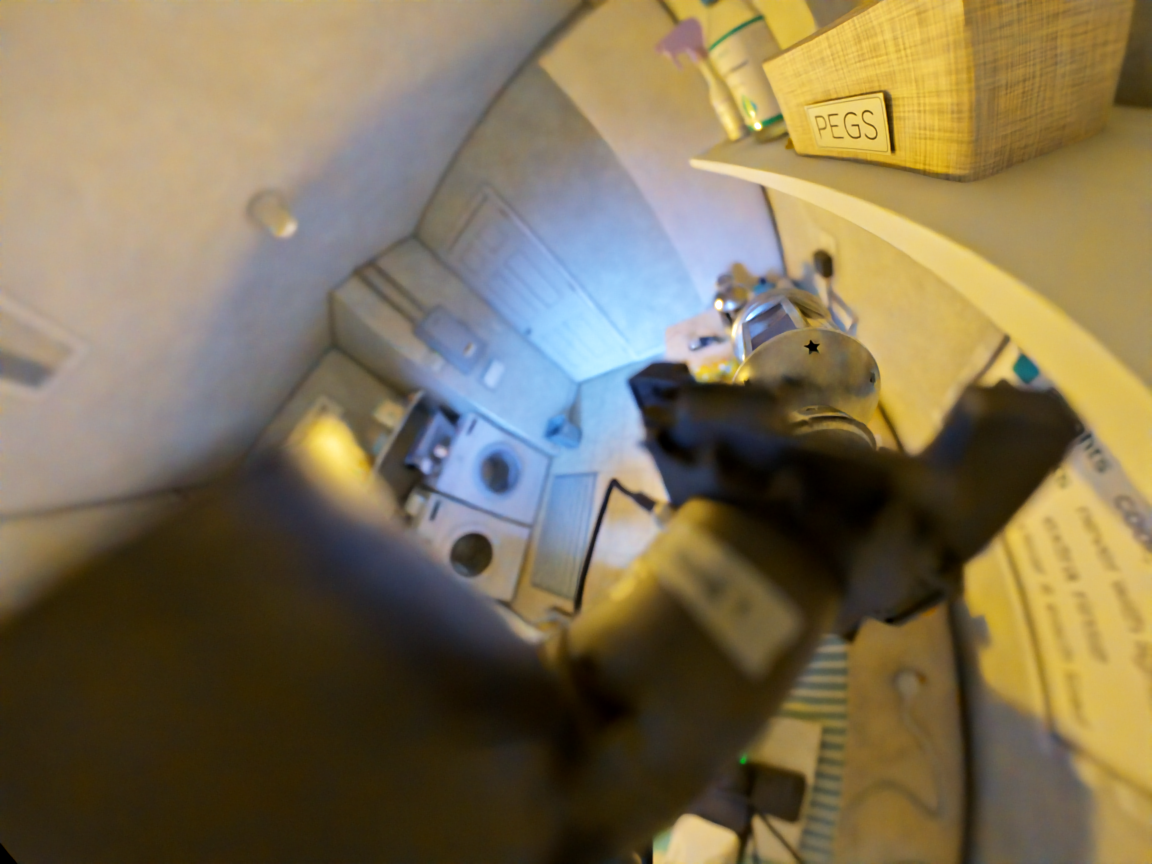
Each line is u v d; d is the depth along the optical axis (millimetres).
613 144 539
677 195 621
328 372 1535
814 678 117
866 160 64
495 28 412
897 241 51
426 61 391
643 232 1450
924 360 175
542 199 1383
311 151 354
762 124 172
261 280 493
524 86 822
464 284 2020
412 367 1593
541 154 1146
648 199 653
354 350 1618
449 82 561
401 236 1497
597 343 2359
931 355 159
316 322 1128
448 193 1384
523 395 2229
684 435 62
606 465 1883
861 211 65
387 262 1452
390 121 533
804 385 119
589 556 96
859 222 70
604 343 2341
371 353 1581
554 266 1787
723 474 51
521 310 2205
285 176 332
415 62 367
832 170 84
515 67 713
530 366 2409
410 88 458
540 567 1602
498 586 1480
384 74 330
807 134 95
